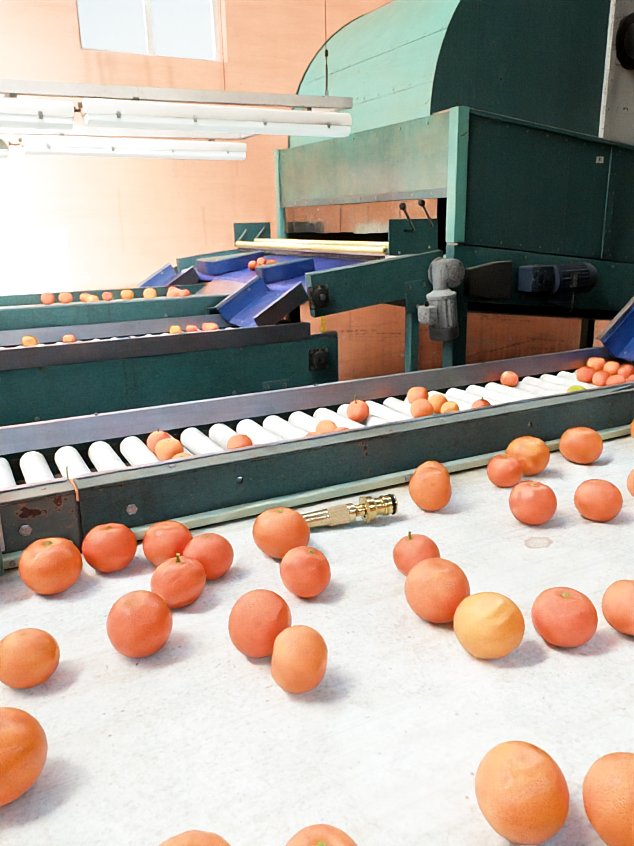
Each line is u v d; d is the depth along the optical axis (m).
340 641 0.651
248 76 5.521
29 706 0.573
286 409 1.934
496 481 1.002
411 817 0.459
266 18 5.485
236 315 3.241
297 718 0.551
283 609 0.621
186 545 0.765
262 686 0.590
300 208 4.751
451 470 1.065
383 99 3.593
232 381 2.855
